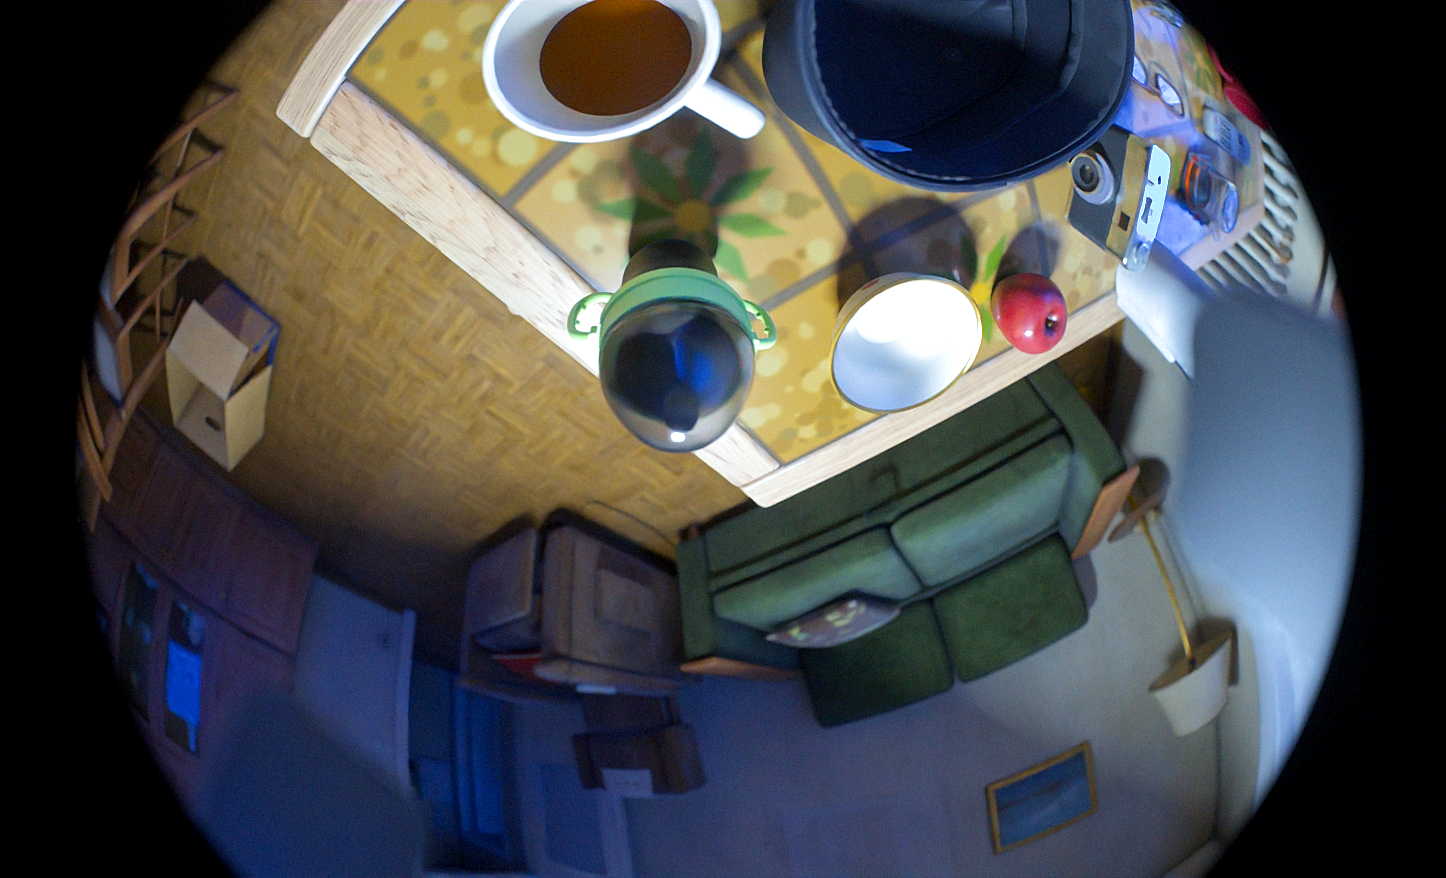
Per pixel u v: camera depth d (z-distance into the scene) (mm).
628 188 212
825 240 253
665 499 1610
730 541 1577
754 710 2023
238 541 1067
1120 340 1109
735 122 124
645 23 114
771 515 1530
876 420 398
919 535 1172
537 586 1424
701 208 229
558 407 1196
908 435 420
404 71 110
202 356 424
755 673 1579
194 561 740
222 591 868
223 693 644
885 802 1393
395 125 136
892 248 259
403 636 2191
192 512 803
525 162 186
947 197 226
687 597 1540
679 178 212
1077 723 1072
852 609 1323
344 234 627
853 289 285
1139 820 526
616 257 247
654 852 1767
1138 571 1193
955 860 1016
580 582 1385
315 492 1299
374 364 939
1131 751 799
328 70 76
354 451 1173
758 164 209
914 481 1271
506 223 213
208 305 442
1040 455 1016
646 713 1574
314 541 1575
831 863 1313
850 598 1336
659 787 1389
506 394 1126
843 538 1318
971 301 239
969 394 382
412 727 3042
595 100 144
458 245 214
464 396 1102
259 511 1278
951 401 387
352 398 1003
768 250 256
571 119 130
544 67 123
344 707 1524
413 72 113
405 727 1823
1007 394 1192
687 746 1475
